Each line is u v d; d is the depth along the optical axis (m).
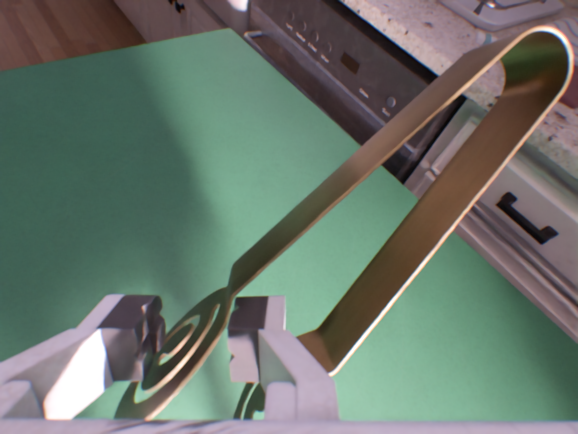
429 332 0.409
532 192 0.514
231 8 0.924
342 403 0.345
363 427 0.050
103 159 0.460
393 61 0.598
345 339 0.099
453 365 0.392
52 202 0.409
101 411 0.302
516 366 0.407
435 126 0.595
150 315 0.094
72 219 0.401
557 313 0.565
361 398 0.351
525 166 0.513
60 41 1.775
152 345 0.097
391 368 0.375
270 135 0.555
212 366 0.341
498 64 0.545
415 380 0.373
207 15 1.083
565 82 0.086
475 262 0.487
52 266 0.366
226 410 0.321
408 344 0.395
